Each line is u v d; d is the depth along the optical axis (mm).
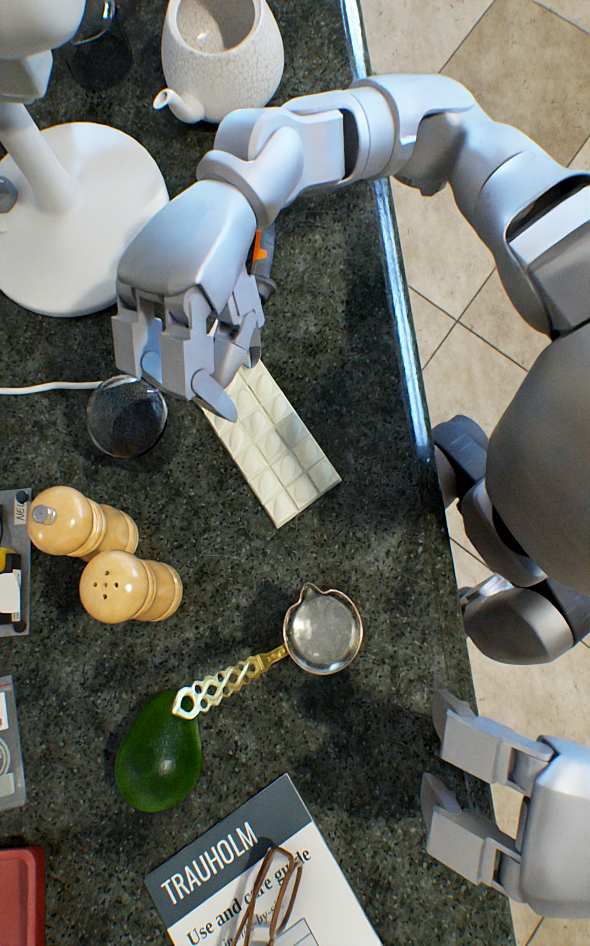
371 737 518
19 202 600
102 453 580
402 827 504
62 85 661
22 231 595
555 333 426
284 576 548
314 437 570
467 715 358
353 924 487
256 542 555
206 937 492
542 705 1365
